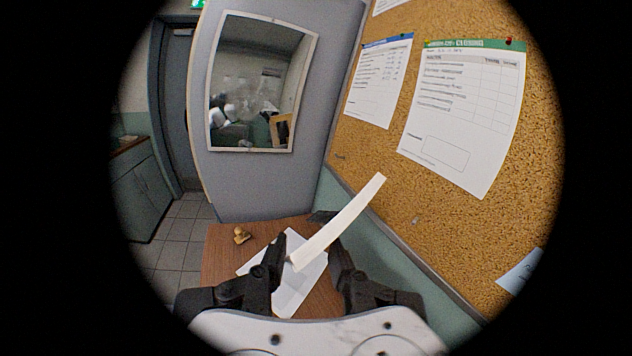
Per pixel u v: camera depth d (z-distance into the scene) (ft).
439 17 0.265
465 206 0.305
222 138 0.747
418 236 0.471
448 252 0.310
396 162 0.645
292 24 0.604
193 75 0.407
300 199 1.606
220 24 0.321
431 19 0.307
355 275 0.170
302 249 0.229
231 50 0.485
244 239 0.920
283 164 1.238
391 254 0.627
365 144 0.859
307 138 1.256
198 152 0.663
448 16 0.224
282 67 0.773
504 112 0.167
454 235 0.314
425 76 0.450
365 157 0.857
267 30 0.542
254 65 0.648
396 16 0.484
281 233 0.262
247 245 0.904
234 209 1.094
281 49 0.687
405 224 0.553
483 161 0.257
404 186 0.592
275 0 0.423
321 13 0.654
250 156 0.998
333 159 1.220
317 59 0.906
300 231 1.372
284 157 1.209
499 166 0.197
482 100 0.239
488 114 0.227
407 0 0.360
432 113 0.453
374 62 0.737
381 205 0.716
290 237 1.237
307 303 0.564
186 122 0.582
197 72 0.419
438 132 0.435
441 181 0.420
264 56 0.651
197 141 0.629
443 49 0.325
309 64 0.879
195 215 2.229
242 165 0.982
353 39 0.937
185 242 1.318
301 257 0.214
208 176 0.791
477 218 0.246
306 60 0.839
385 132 0.712
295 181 1.423
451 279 0.237
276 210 1.465
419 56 0.451
